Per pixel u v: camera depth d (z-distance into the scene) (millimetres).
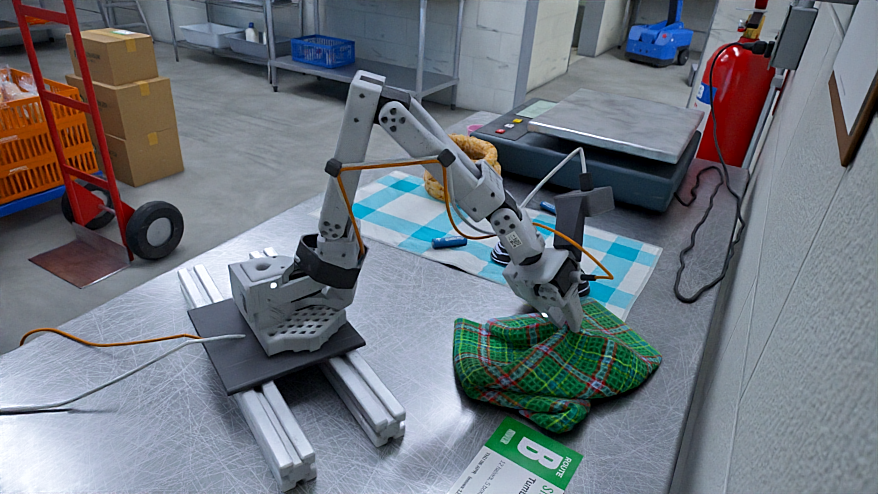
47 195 2507
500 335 611
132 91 2755
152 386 538
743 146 1316
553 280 528
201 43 5145
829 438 181
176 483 449
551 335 595
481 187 485
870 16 348
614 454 499
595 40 6518
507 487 462
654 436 520
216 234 2560
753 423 311
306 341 533
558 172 968
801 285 310
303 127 3894
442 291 704
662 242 849
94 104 1983
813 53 780
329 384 554
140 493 440
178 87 4565
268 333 534
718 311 894
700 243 853
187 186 2977
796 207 433
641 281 749
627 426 529
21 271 2223
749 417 328
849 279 221
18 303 2049
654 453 503
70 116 2501
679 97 5220
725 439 388
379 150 3595
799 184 461
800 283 315
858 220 238
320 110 4250
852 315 201
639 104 1106
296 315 558
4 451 466
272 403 488
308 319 555
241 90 4593
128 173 2904
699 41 7304
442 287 711
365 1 4562
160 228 2301
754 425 306
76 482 445
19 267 2246
